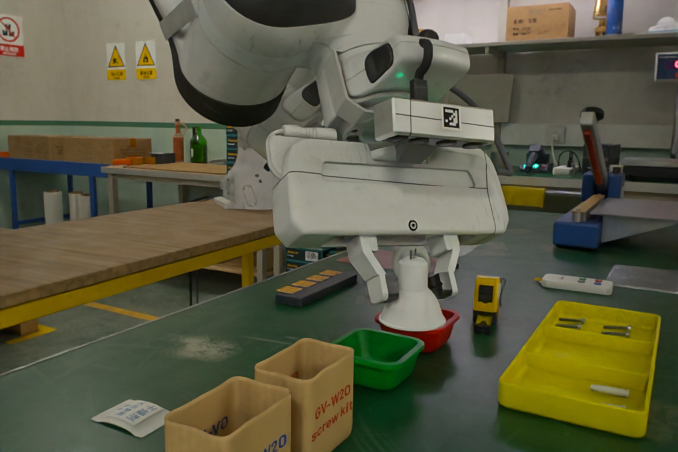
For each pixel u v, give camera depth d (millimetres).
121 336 638
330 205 416
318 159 426
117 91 4646
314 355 452
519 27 2842
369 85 440
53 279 742
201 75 505
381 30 473
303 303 746
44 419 458
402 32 489
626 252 1101
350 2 461
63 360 572
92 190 3935
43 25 4702
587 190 1405
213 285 3758
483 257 1042
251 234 1081
